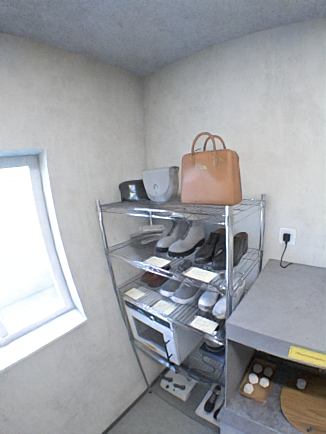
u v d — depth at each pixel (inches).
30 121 25.43
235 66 32.23
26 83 22.87
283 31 25.65
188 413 53.64
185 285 43.03
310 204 33.34
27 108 24.37
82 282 39.30
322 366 17.52
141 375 58.01
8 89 20.77
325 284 29.11
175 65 38.42
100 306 43.81
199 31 27.91
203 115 39.01
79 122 33.46
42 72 24.47
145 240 44.13
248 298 27.35
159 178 36.30
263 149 34.94
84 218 38.45
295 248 37.05
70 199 35.11
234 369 29.92
